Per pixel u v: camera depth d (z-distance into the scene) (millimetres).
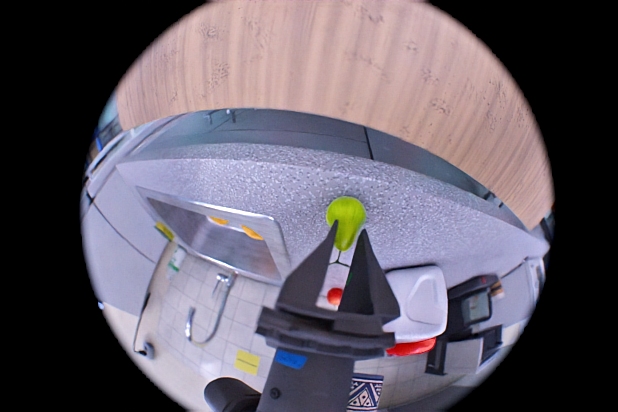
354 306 96
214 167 157
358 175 141
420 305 207
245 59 63
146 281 414
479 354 117
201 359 322
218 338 420
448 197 137
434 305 193
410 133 90
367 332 62
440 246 203
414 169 242
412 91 67
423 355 393
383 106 81
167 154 163
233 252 578
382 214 172
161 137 340
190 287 537
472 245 187
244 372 342
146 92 59
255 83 79
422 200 144
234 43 51
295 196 174
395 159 254
